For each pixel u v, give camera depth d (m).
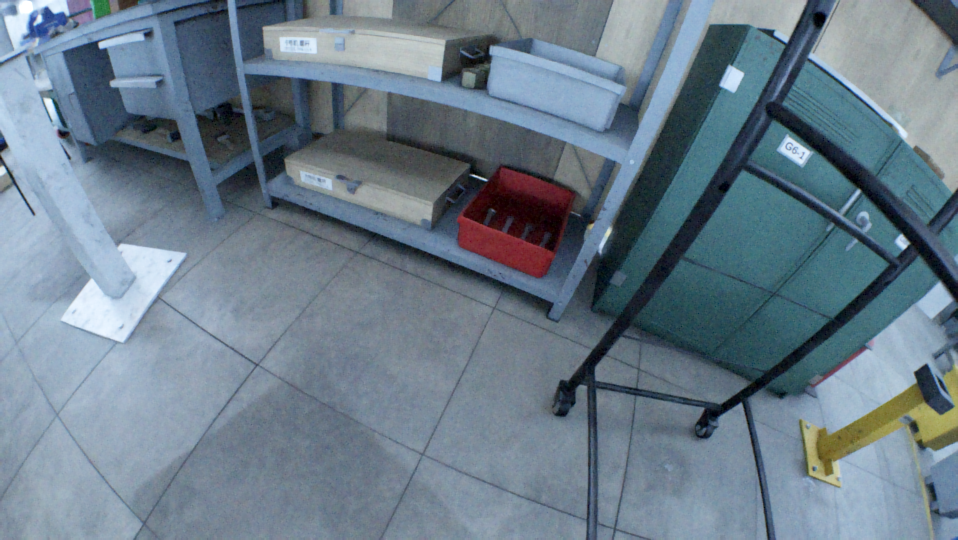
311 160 1.087
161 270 0.919
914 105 0.440
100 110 1.042
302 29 0.700
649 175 0.947
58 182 0.498
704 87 0.617
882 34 0.384
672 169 0.724
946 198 0.345
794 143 0.511
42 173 0.441
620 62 0.852
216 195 1.072
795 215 0.611
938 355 1.678
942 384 0.491
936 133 0.433
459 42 0.717
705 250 0.792
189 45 0.695
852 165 0.172
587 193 1.231
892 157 0.392
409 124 1.281
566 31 0.842
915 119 0.462
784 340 0.850
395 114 1.266
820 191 0.542
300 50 0.750
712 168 0.645
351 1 0.943
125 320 0.781
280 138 1.256
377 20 0.826
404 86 0.701
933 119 0.418
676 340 1.090
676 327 1.007
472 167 1.335
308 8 0.992
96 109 1.017
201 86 0.823
